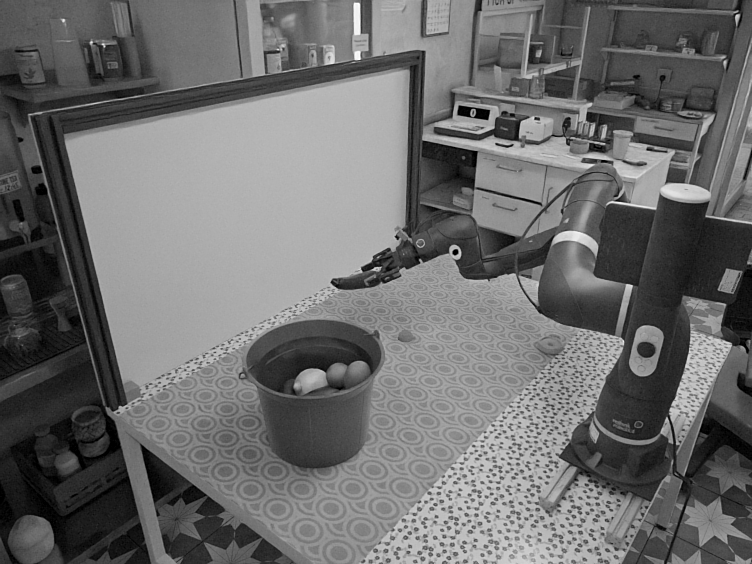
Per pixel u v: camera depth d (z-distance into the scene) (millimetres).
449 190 3822
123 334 1523
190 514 2210
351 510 1254
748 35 4007
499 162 3217
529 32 3585
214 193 1614
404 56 2007
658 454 1294
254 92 1568
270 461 1375
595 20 4578
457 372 1676
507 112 3581
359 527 1216
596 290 1259
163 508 2233
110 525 1933
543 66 3900
